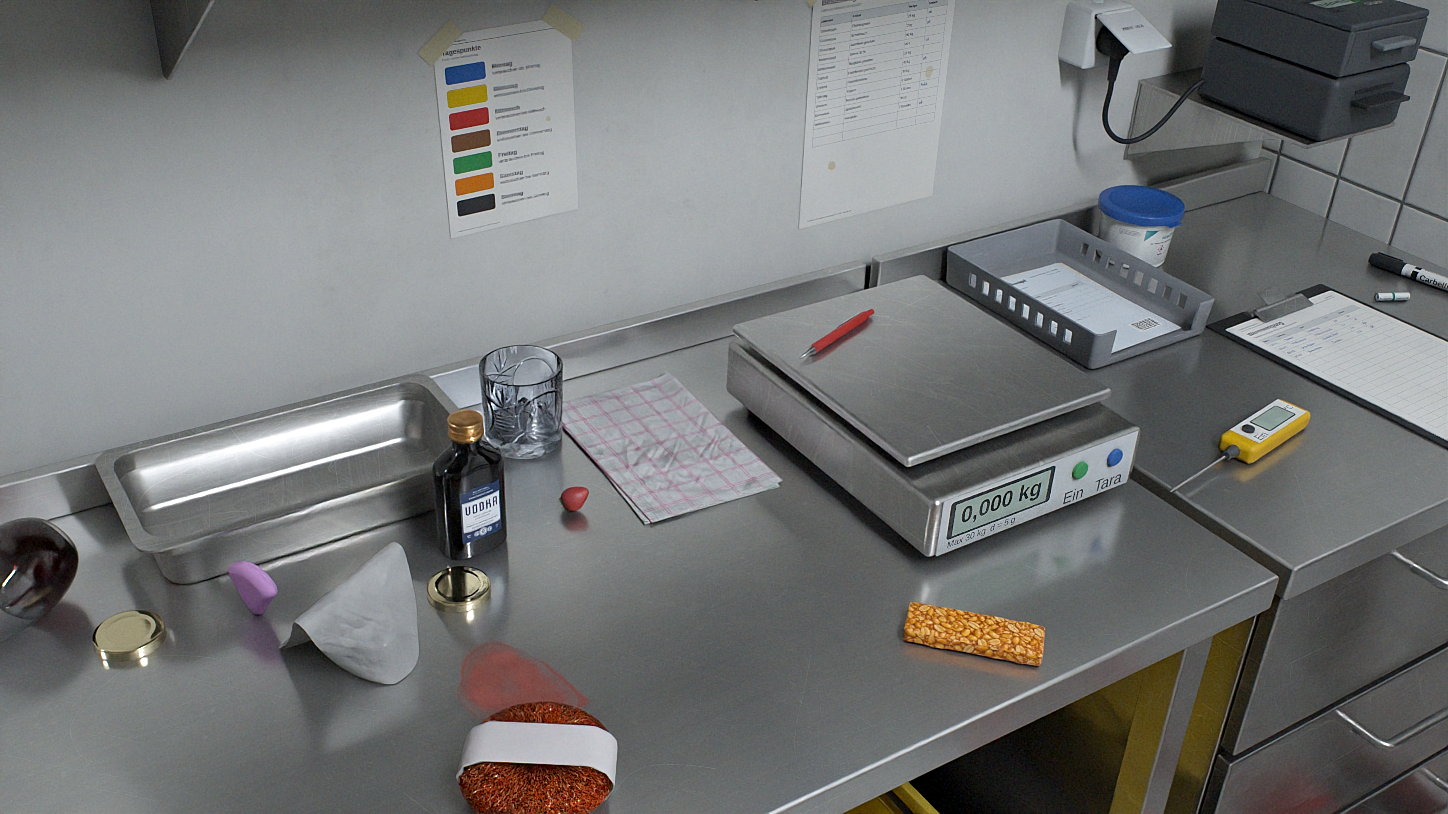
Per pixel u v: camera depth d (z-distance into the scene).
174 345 1.362
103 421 1.359
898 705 1.169
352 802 1.058
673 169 1.585
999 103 1.817
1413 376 1.671
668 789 1.080
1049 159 1.918
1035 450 1.364
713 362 1.642
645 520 1.369
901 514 1.330
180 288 1.339
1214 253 1.956
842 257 1.792
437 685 1.167
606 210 1.561
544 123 1.467
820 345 1.464
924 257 1.818
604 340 1.595
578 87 1.471
